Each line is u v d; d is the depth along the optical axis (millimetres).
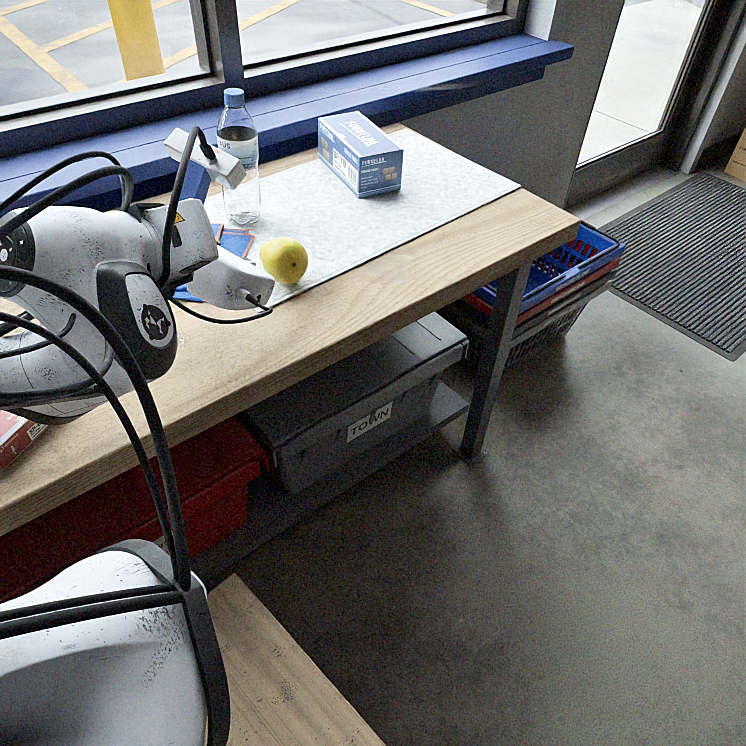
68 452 655
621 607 1274
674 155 2714
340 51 1353
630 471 1530
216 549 1193
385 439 1408
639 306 2019
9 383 539
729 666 1197
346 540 1361
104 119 1089
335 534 1371
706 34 2351
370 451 1381
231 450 1050
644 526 1417
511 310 1192
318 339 802
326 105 1233
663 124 2592
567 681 1165
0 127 1008
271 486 1303
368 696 1132
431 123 1508
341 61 1336
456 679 1159
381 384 1181
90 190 991
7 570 879
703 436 1623
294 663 671
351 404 1146
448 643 1207
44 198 433
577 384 1746
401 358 1234
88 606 290
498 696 1141
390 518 1406
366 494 1450
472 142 1651
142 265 576
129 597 315
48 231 489
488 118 1636
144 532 965
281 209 1030
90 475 654
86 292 507
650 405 1698
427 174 1142
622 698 1147
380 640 1206
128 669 302
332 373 1195
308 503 1276
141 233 580
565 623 1245
